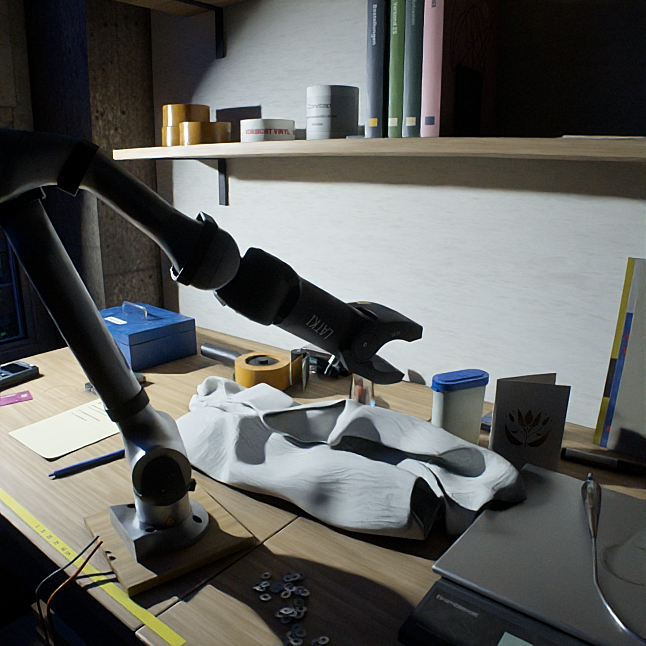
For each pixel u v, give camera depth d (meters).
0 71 1.425
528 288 0.991
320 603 0.568
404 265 1.138
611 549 0.575
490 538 0.602
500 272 1.017
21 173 0.478
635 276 0.861
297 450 0.828
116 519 0.640
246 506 0.739
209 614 0.549
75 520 0.694
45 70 1.454
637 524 0.616
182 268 0.559
